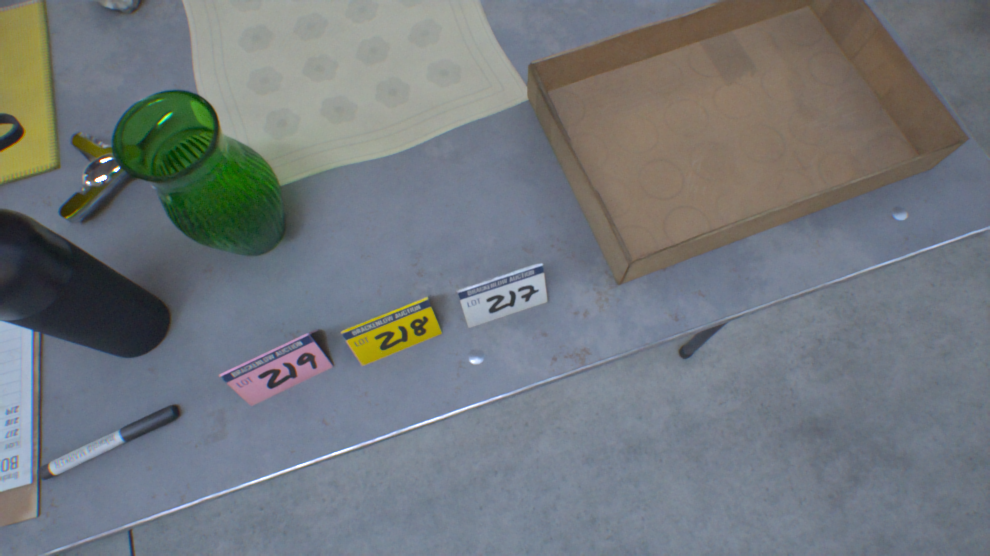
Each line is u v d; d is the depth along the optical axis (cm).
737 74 73.7
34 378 61.9
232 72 75.6
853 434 130.0
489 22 77.8
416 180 69.7
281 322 63.8
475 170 70.0
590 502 126.0
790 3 75.4
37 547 56.4
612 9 78.2
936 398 132.4
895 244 65.8
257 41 77.3
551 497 126.5
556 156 70.1
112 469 58.8
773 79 73.4
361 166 70.5
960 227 66.4
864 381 134.0
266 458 58.9
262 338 63.3
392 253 66.5
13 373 61.9
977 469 127.0
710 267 65.2
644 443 130.1
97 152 70.7
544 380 61.3
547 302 64.1
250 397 59.8
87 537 56.7
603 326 63.1
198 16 79.0
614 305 63.9
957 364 135.0
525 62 75.4
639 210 67.4
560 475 128.1
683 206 67.4
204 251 67.0
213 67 76.0
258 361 57.0
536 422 132.1
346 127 72.4
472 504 126.3
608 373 135.6
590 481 127.5
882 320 138.9
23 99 74.3
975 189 68.0
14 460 58.8
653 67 74.3
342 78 75.0
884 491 125.8
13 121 43.7
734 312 63.4
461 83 74.4
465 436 131.3
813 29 76.0
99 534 56.8
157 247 67.2
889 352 136.2
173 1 80.0
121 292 55.6
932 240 65.9
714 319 63.1
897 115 70.1
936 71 163.4
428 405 60.5
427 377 61.5
